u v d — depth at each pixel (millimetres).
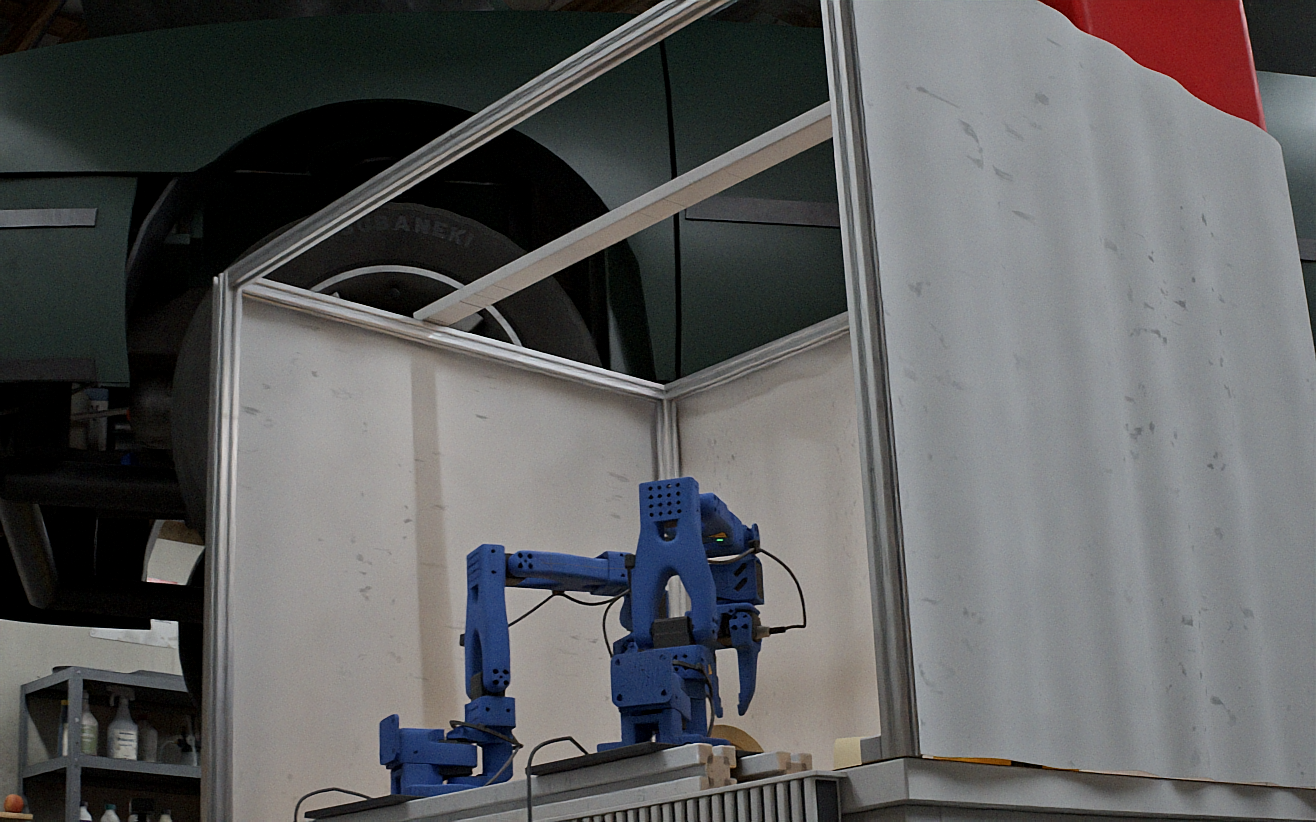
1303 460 1696
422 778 1727
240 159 3079
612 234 2009
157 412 3250
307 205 3358
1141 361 1551
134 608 3921
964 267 1394
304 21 3051
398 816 1649
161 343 3183
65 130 2890
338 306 2138
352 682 2044
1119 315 1554
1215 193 1735
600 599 2330
